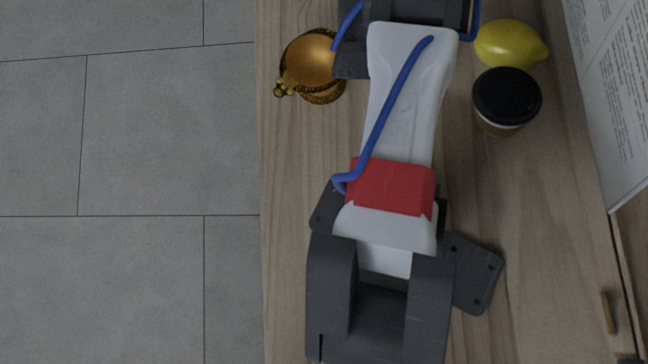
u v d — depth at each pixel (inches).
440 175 35.72
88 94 76.24
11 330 69.27
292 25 41.12
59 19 80.94
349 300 20.42
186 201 68.64
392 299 21.62
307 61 37.92
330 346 21.57
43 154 75.25
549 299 32.38
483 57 35.80
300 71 37.70
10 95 79.22
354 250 20.28
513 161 34.93
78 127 75.15
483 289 32.97
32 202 73.60
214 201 67.81
